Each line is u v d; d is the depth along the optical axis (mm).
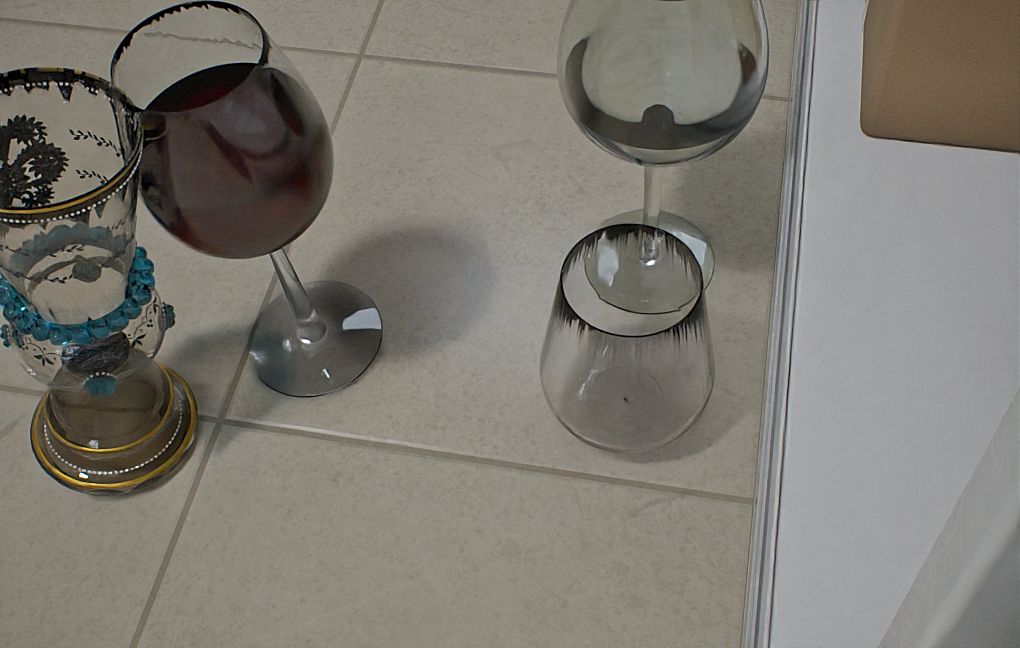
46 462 642
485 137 793
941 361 512
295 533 634
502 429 664
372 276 731
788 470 485
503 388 680
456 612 604
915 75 549
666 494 637
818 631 446
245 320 716
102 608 614
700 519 628
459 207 759
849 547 465
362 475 652
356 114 811
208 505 645
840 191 569
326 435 667
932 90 554
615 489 640
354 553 625
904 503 474
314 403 680
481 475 648
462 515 635
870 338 520
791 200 607
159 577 623
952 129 571
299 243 748
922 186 568
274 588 616
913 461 485
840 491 479
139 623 609
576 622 598
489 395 677
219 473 656
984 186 567
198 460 662
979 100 553
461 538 628
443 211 758
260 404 681
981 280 535
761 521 512
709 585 606
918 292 533
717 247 731
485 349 696
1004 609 191
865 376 509
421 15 866
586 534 626
